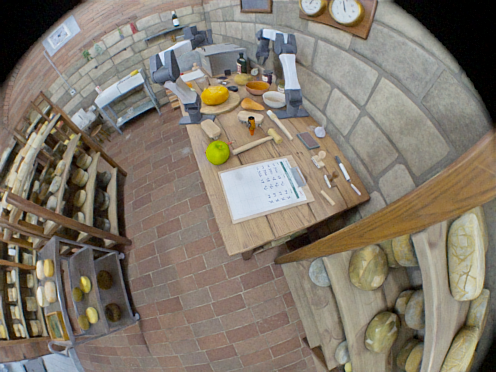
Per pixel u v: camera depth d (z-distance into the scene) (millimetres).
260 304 1268
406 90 145
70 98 877
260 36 407
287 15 233
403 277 393
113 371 1095
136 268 1405
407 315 282
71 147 758
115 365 1123
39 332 606
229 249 530
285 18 259
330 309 699
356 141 489
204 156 628
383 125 319
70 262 945
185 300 1310
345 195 549
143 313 1292
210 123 622
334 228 930
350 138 514
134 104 1766
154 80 342
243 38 650
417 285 342
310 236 1338
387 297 386
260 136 639
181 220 1489
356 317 386
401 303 335
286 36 321
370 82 249
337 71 338
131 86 1266
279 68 633
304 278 751
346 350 568
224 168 606
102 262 1286
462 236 64
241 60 663
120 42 610
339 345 621
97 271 1267
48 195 599
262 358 1139
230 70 799
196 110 613
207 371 1126
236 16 449
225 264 1367
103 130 1785
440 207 78
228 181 584
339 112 485
